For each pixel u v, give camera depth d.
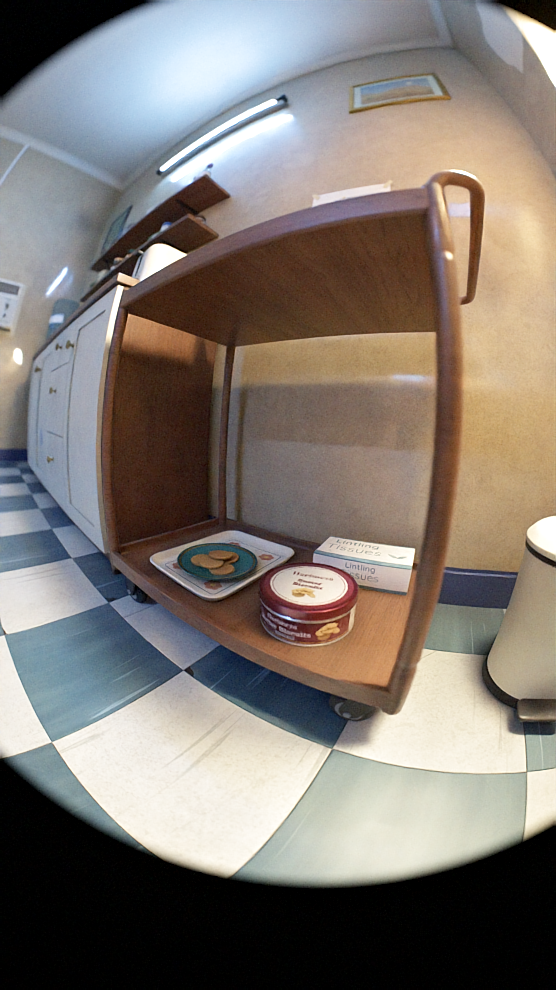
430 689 0.337
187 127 1.375
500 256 0.591
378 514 0.734
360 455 0.760
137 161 1.631
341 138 0.802
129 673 0.294
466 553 0.628
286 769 0.181
